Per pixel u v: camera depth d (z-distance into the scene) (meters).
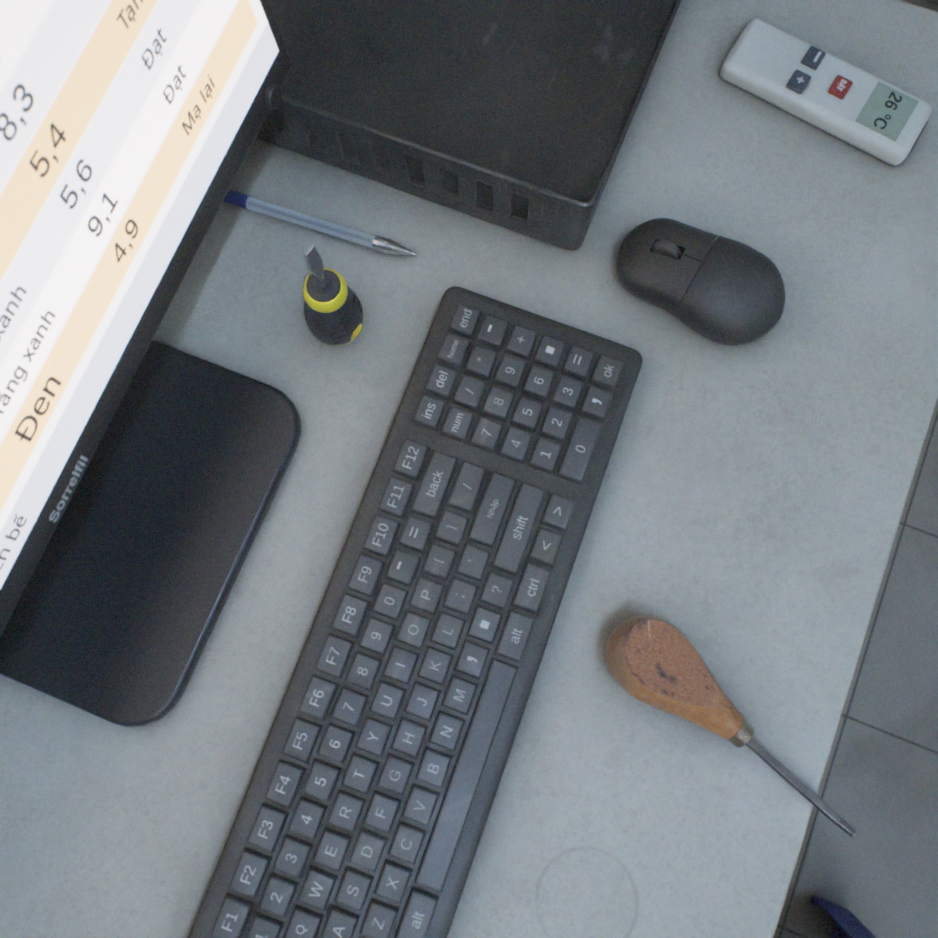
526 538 0.523
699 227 0.589
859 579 0.535
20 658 0.521
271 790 0.490
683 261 0.545
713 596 0.534
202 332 0.578
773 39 0.600
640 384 0.565
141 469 0.545
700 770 0.512
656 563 0.539
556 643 0.530
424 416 0.536
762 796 0.509
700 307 0.543
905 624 1.267
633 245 0.563
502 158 0.598
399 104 0.608
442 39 0.619
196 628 0.523
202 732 0.522
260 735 0.521
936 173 0.595
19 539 0.410
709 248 0.544
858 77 0.592
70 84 0.340
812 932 1.179
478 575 0.518
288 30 0.623
